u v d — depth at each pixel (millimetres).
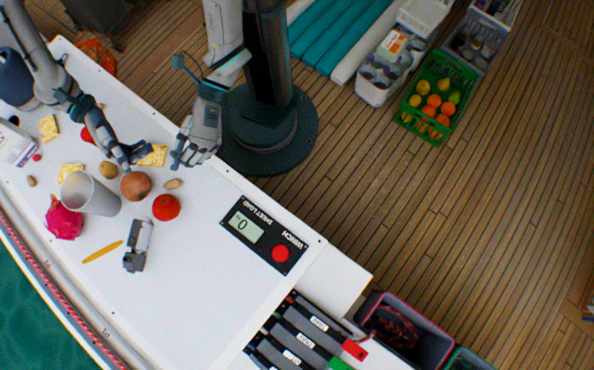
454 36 1817
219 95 618
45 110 901
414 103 1685
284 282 725
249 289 724
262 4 985
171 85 1876
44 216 804
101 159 837
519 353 1347
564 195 1541
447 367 713
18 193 831
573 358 1300
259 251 742
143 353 737
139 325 714
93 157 841
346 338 675
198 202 786
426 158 1654
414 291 1482
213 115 635
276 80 1387
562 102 1693
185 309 719
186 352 692
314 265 773
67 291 760
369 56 1479
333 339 675
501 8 1844
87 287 746
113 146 618
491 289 1450
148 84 1892
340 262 771
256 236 749
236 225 759
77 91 603
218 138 664
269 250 742
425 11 1536
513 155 1625
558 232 1491
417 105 1696
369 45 1764
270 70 1328
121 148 684
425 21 1517
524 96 1718
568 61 1771
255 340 721
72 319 718
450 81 1719
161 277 742
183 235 767
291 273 729
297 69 1845
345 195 1631
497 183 1591
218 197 786
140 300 730
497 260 1485
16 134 770
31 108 875
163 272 745
